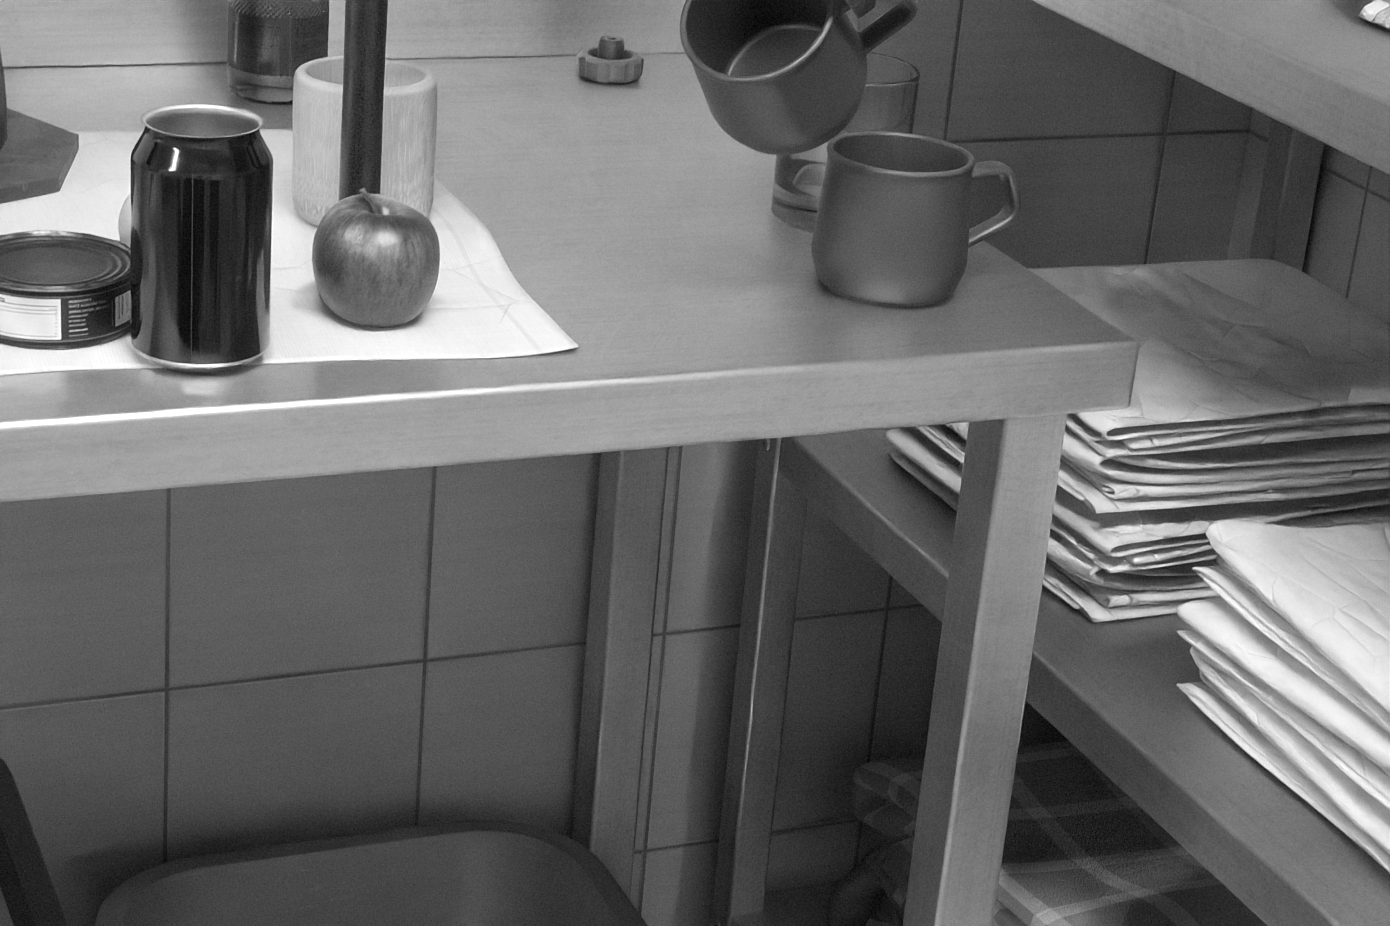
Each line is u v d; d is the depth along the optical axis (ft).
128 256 4.414
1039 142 6.974
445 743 6.972
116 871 6.737
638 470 6.614
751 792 6.953
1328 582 5.138
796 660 7.309
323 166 4.882
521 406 4.328
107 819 6.671
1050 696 5.476
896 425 4.628
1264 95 4.648
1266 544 5.232
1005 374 4.675
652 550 6.720
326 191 4.896
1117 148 7.075
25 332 4.260
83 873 6.703
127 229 4.443
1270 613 5.158
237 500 6.475
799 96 4.438
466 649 6.887
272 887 6.248
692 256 4.995
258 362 4.305
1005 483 4.890
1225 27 4.746
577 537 6.888
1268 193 6.938
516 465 6.737
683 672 7.178
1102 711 5.313
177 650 6.567
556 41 6.262
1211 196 7.254
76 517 6.330
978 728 5.087
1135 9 4.994
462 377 4.327
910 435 6.368
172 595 6.505
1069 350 4.711
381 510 6.638
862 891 6.865
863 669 7.410
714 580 7.103
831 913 6.956
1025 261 7.099
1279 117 4.614
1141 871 6.183
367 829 6.980
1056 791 6.525
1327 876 4.793
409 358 4.379
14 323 4.257
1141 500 5.645
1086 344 4.728
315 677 6.746
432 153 4.967
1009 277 5.036
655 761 7.255
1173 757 5.160
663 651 7.127
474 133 5.629
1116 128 7.050
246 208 4.140
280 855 6.247
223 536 6.497
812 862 7.602
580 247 4.989
